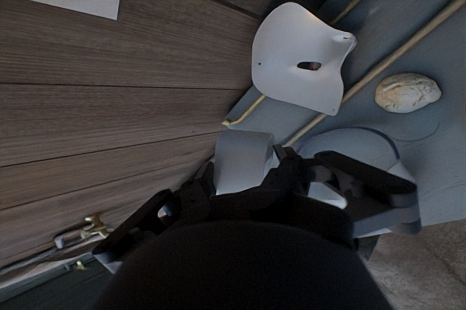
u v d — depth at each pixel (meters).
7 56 0.187
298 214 0.079
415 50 0.257
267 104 0.418
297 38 0.306
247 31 0.300
